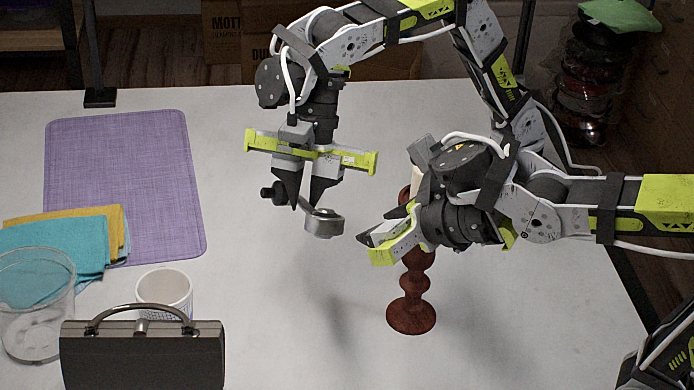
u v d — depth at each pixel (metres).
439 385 1.331
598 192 1.021
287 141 1.213
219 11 3.383
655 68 2.941
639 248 0.988
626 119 3.298
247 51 3.206
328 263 1.519
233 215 1.603
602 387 1.340
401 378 1.338
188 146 1.747
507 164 1.040
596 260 1.550
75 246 1.481
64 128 1.777
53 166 1.684
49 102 1.849
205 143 1.762
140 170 1.685
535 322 1.434
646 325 1.443
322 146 1.279
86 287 1.455
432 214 1.111
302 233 1.574
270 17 3.106
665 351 1.065
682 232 0.967
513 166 1.065
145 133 1.774
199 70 3.478
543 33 3.324
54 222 1.512
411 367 1.355
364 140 1.790
